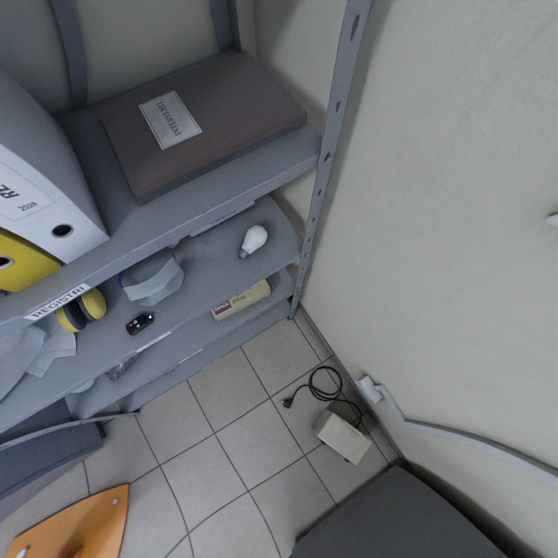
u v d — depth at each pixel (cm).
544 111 28.2
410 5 33.2
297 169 48.5
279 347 161.7
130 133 46.8
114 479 139.4
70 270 41.7
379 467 140.5
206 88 50.3
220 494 137.1
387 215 56.3
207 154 44.8
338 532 114.0
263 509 134.7
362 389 123.7
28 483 103.9
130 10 49.3
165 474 140.1
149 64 54.9
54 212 33.6
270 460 142.7
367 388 118.2
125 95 54.4
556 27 27.0
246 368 158.1
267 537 131.0
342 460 142.2
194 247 85.0
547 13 27.2
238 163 47.8
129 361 104.6
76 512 135.5
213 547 130.3
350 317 104.0
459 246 43.9
